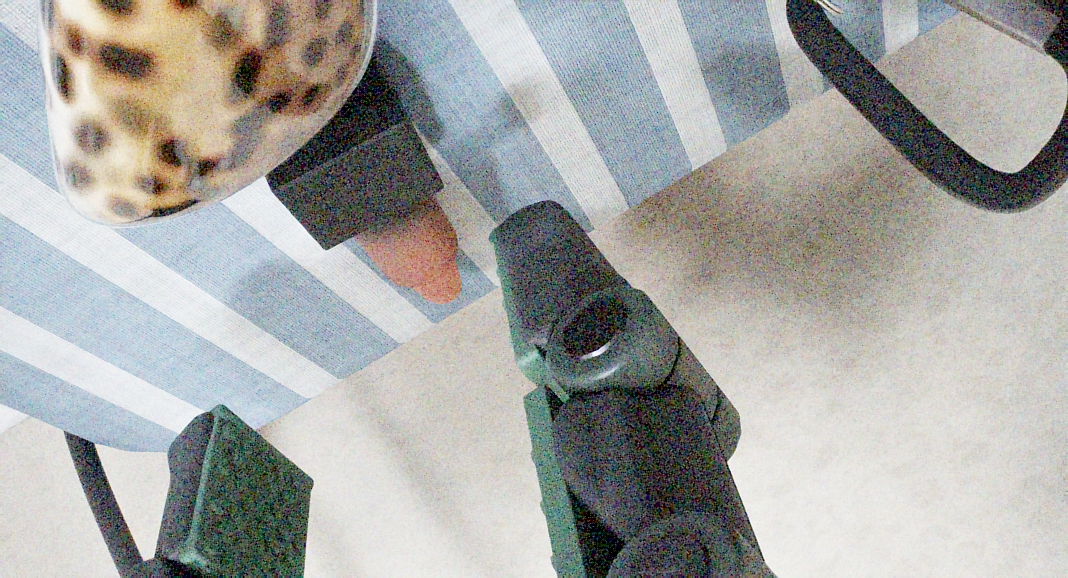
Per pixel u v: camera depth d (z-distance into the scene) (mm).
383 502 319
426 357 334
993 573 258
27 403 238
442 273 236
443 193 244
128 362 242
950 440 275
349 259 248
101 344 233
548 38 217
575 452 123
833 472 281
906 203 304
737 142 282
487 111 227
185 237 217
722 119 268
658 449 123
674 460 122
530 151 245
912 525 269
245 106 124
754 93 265
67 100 120
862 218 306
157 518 343
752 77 259
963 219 296
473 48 210
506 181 250
